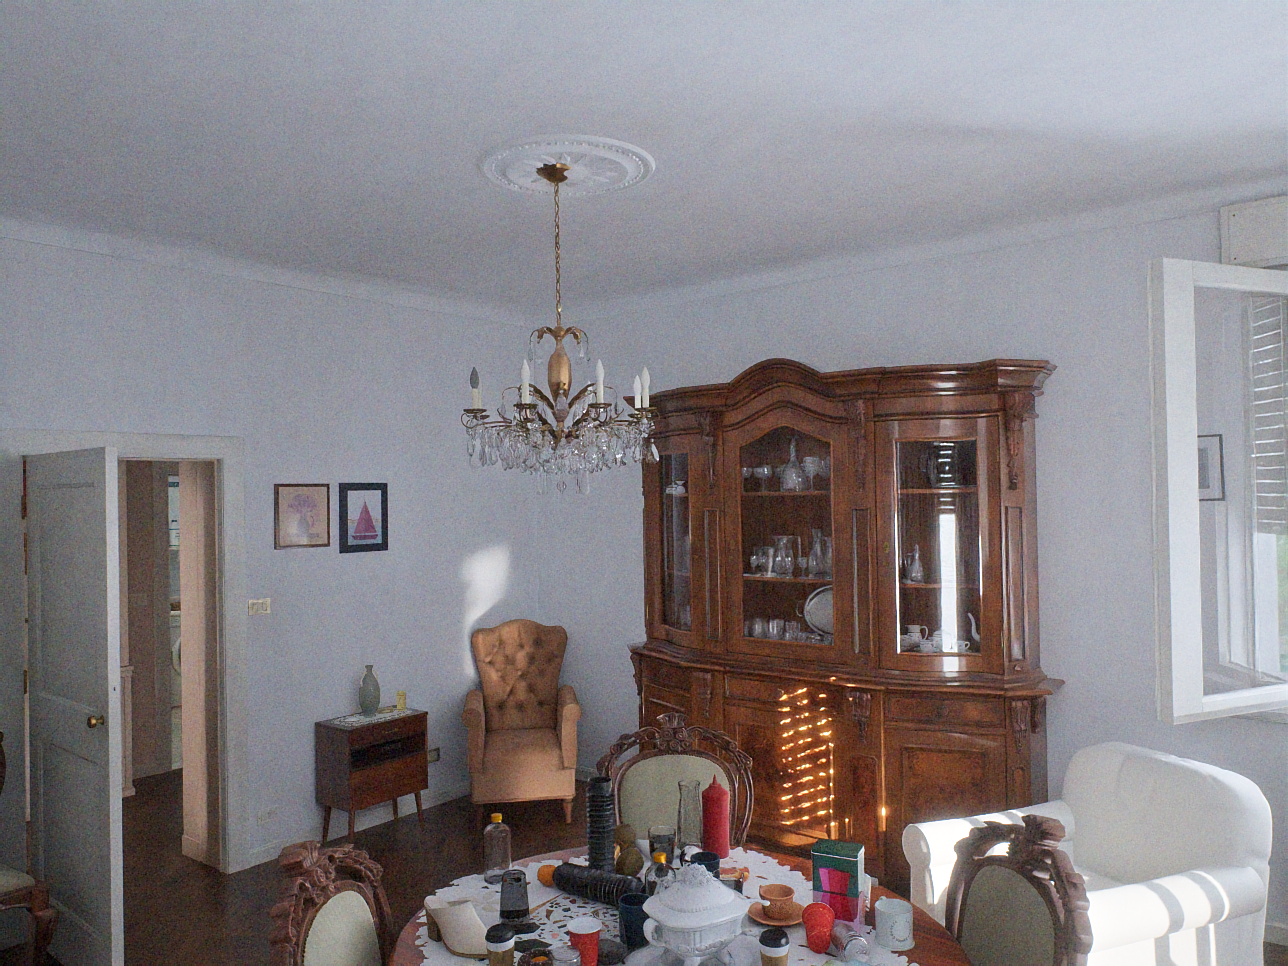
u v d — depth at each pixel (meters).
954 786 4.260
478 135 3.295
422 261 5.038
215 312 4.775
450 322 5.944
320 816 5.177
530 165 3.538
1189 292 3.461
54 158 3.443
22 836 4.061
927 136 3.379
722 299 5.533
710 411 4.985
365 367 5.454
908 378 4.315
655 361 5.843
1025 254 4.466
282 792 5.007
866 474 4.458
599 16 2.490
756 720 4.785
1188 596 3.436
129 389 4.447
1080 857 3.676
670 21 2.523
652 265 5.216
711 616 5.009
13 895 3.456
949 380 4.300
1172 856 3.327
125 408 4.432
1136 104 3.127
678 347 5.733
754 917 2.374
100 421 4.346
